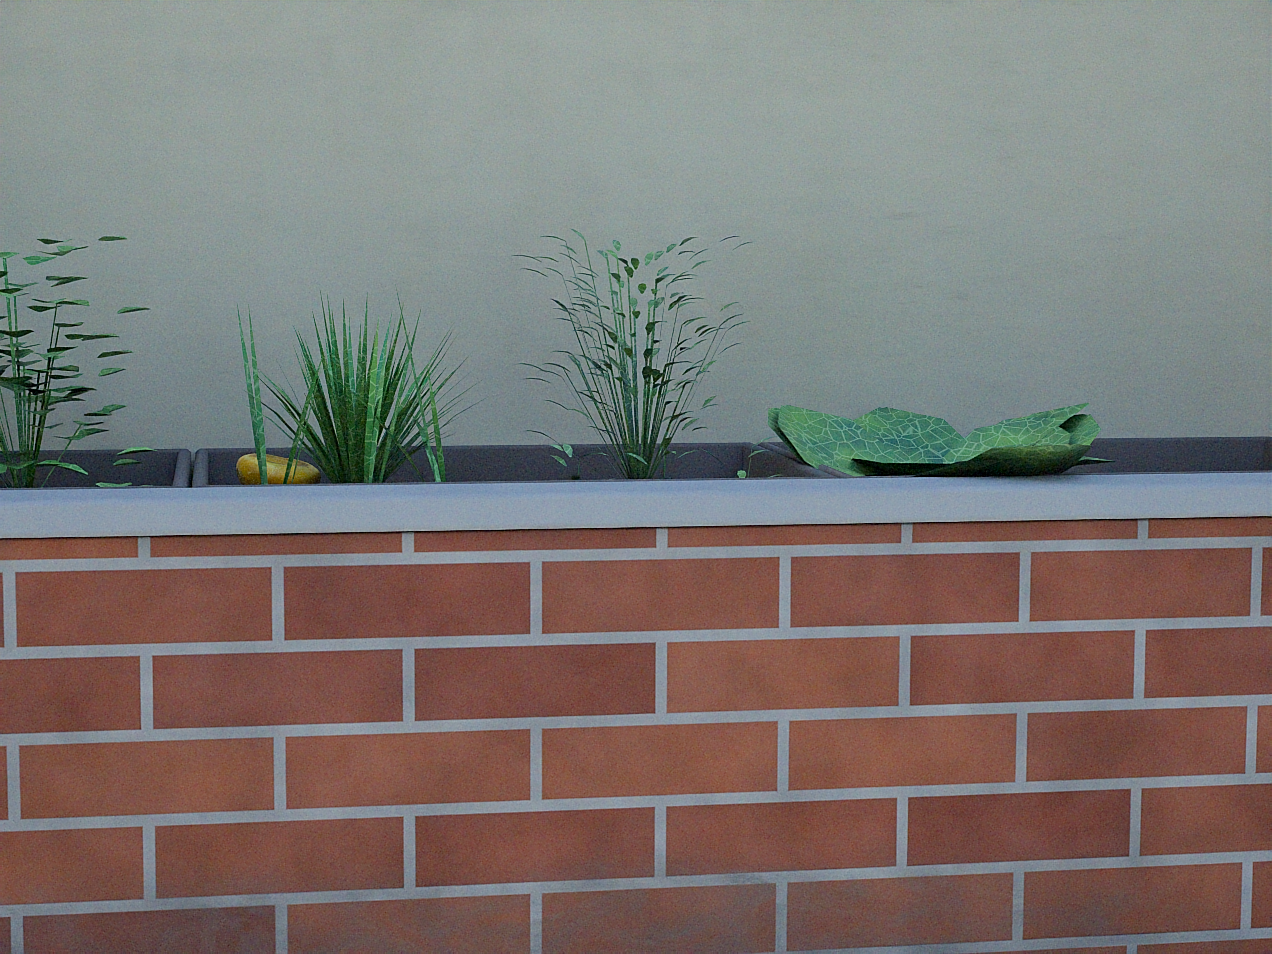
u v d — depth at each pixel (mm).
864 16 2335
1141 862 2021
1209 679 2015
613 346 2325
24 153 2211
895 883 1984
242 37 2234
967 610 1971
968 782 1986
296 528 1861
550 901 1934
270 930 1897
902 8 2341
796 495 1928
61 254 2010
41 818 1856
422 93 2269
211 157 2241
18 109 2206
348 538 1876
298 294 2267
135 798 1867
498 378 2309
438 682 1900
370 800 1900
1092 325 2408
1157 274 2415
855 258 2358
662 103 2309
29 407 2052
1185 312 2424
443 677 1900
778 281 2347
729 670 1941
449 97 2273
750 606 1938
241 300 2259
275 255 2260
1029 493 1962
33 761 1851
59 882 1864
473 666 1904
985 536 1967
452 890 1919
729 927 1963
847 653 1957
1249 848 2036
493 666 1906
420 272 2285
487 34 2274
